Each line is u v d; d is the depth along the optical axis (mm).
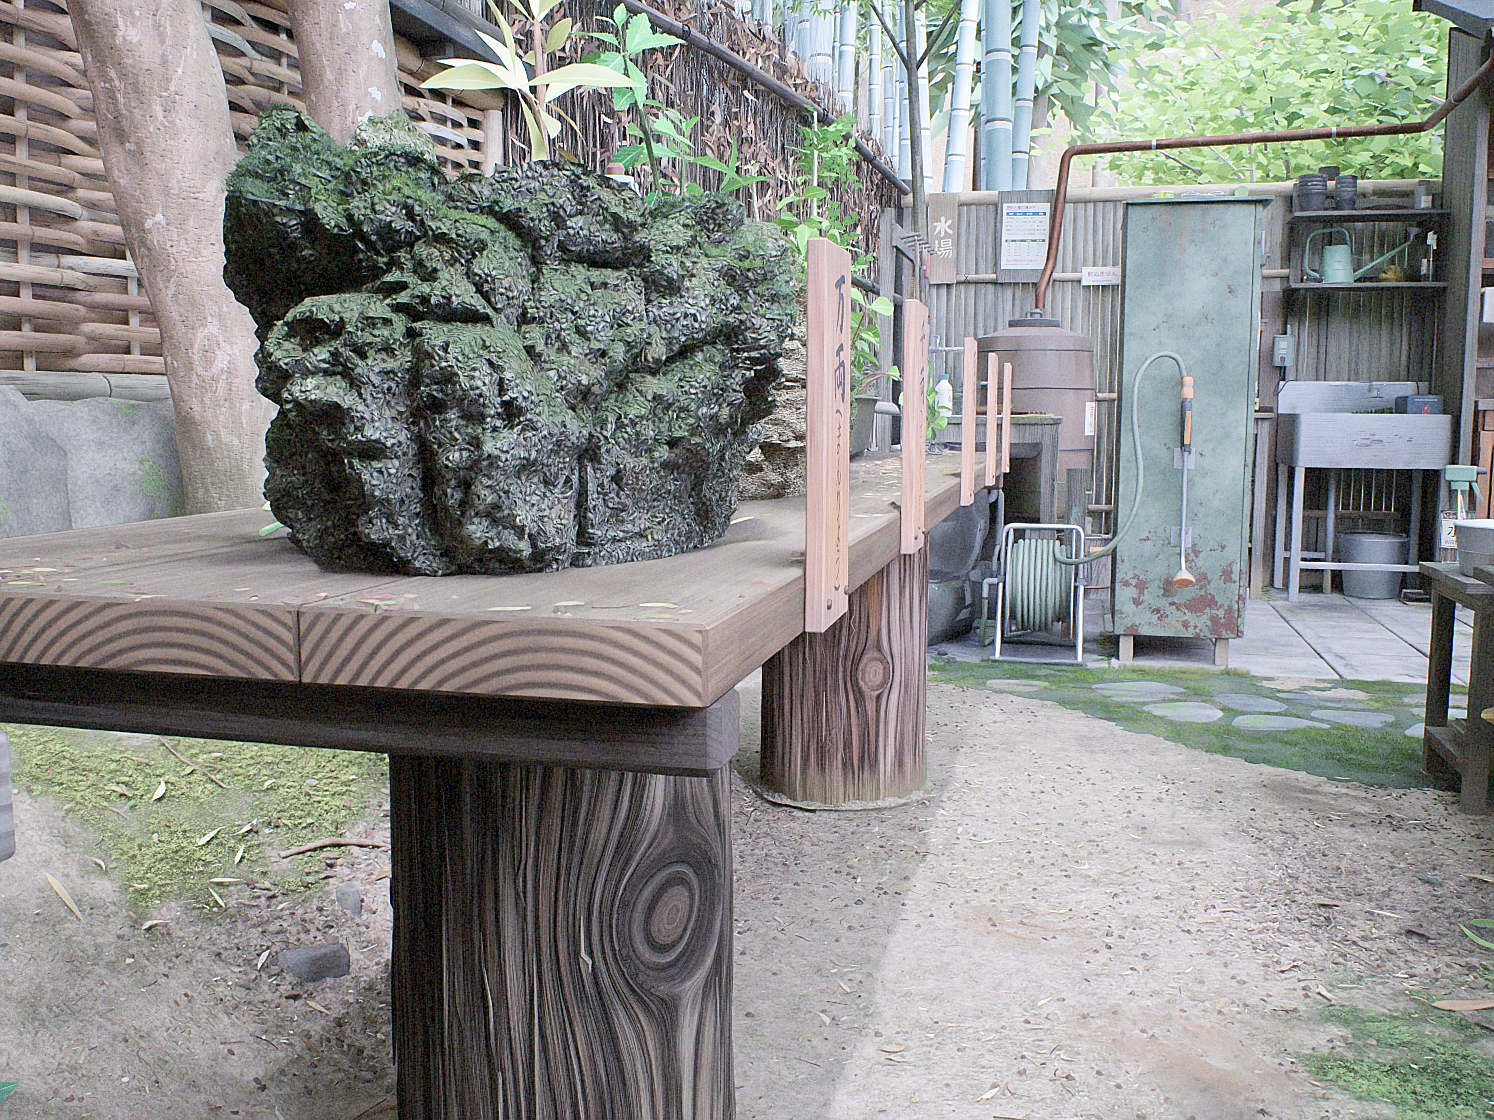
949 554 4270
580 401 768
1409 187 5622
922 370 1249
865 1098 1493
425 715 666
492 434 705
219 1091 1403
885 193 5876
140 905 1591
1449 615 2794
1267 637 4561
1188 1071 1552
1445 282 5380
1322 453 5319
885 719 2589
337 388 697
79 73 2278
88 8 1807
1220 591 4003
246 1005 1539
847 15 11008
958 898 2115
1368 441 5271
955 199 6087
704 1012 1165
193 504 2141
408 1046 1185
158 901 1609
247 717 692
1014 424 4785
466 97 3588
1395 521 5809
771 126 4496
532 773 1070
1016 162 7375
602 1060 1109
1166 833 2439
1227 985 1787
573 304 761
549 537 745
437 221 723
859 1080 1535
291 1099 1450
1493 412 5120
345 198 749
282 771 1898
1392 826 2469
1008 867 2258
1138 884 2175
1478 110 4944
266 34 2728
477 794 1083
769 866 2276
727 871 1208
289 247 753
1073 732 3209
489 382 696
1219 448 3957
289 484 857
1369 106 13547
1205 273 3911
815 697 2573
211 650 657
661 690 597
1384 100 13012
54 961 1435
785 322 902
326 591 694
